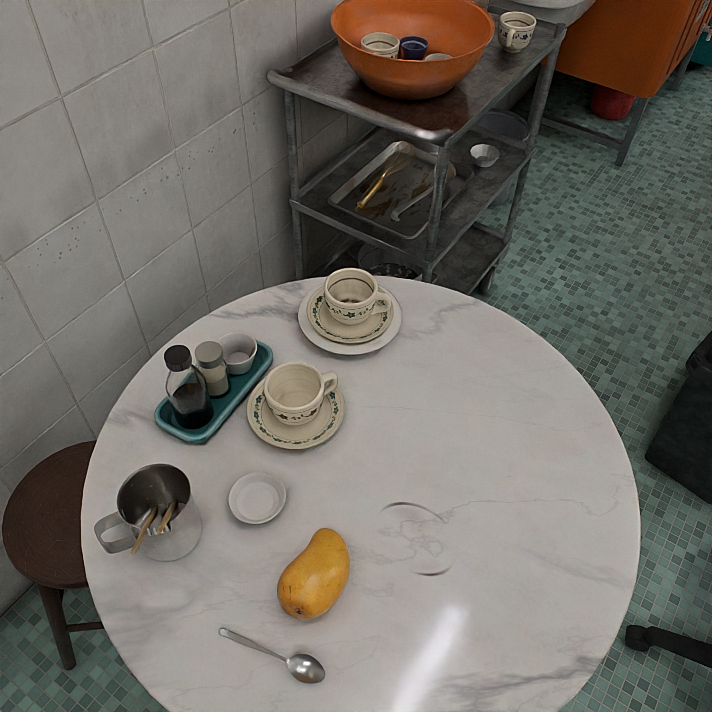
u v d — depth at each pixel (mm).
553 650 773
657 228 2440
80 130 1100
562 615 799
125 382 1504
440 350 1059
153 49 1153
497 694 742
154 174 1288
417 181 1762
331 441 946
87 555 831
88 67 1060
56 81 1025
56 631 1314
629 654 1488
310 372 940
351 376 1021
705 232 2433
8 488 1341
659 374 2003
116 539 845
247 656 760
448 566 834
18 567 1124
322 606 754
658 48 2308
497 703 736
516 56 1540
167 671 748
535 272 2274
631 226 2444
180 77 1232
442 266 2032
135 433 946
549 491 904
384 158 1817
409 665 759
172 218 1388
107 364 1424
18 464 1332
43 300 1196
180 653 760
